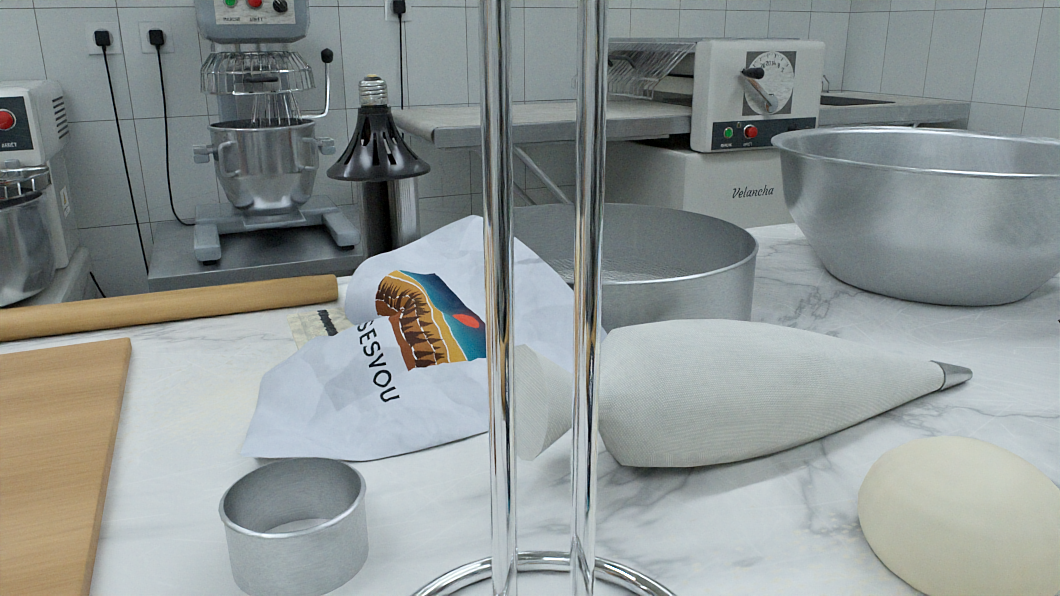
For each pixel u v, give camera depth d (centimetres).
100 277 223.4
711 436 39.5
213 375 54.9
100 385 50.5
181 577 34.2
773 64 208.3
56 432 44.4
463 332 50.5
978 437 45.7
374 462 43.6
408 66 240.6
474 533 37.3
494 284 22.7
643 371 39.1
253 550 32.0
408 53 239.5
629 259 77.9
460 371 48.8
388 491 40.8
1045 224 59.8
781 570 34.5
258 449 42.6
